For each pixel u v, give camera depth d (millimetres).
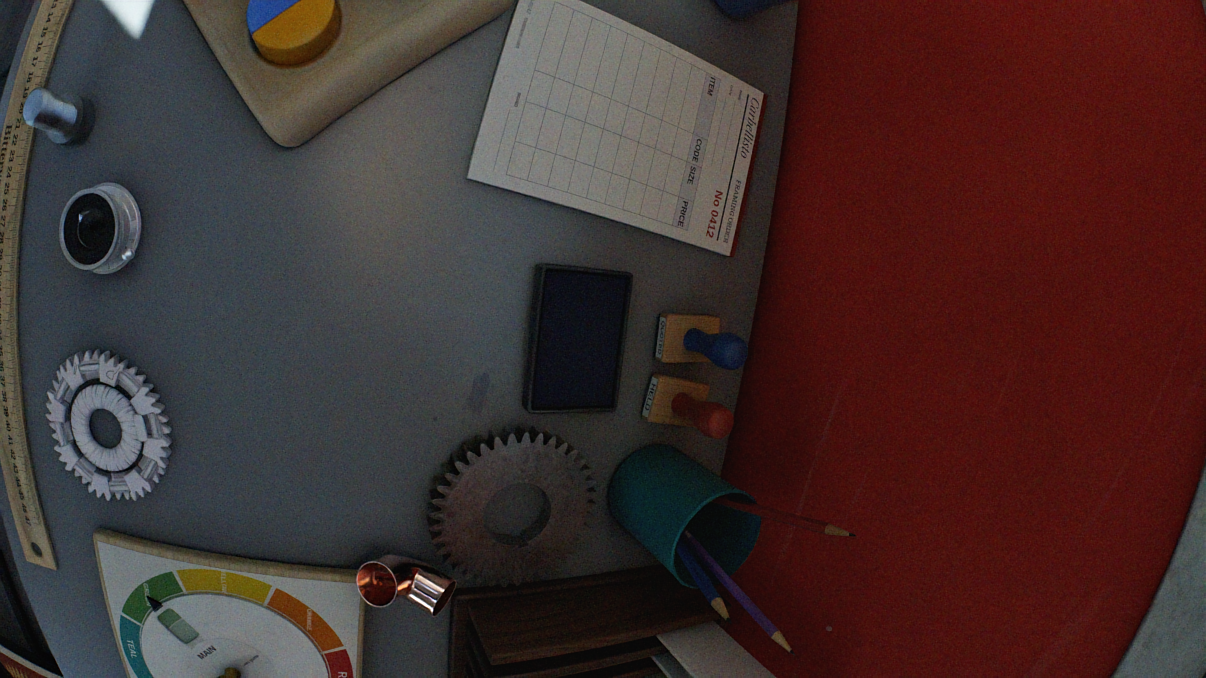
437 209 309
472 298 329
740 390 460
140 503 238
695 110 376
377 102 280
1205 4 113
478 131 309
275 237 265
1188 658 106
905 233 328
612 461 400
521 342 349
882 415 332
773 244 442
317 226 276
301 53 227
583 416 381
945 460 286
